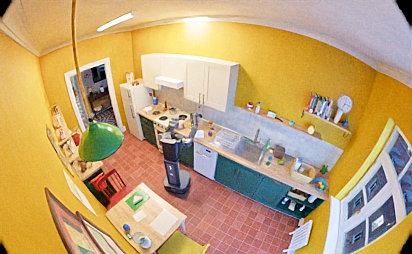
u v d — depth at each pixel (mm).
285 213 2215
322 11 498
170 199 2494
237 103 2405
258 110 2074
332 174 1708
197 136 2536
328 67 1316
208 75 2092
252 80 2068
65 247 174
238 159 2157
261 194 2259
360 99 1162
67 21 638
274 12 1002
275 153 2157
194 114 2476
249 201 2505
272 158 2181
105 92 4538
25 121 336
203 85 2221
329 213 1250
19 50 248
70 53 1902
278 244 1748
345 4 249
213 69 2001
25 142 278
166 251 1385
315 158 1964
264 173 1962
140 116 3268
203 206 2421
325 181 1733
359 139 1190
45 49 1291
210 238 1933
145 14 1489
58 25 601
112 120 4466
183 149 2871
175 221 1489
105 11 848
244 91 2231
